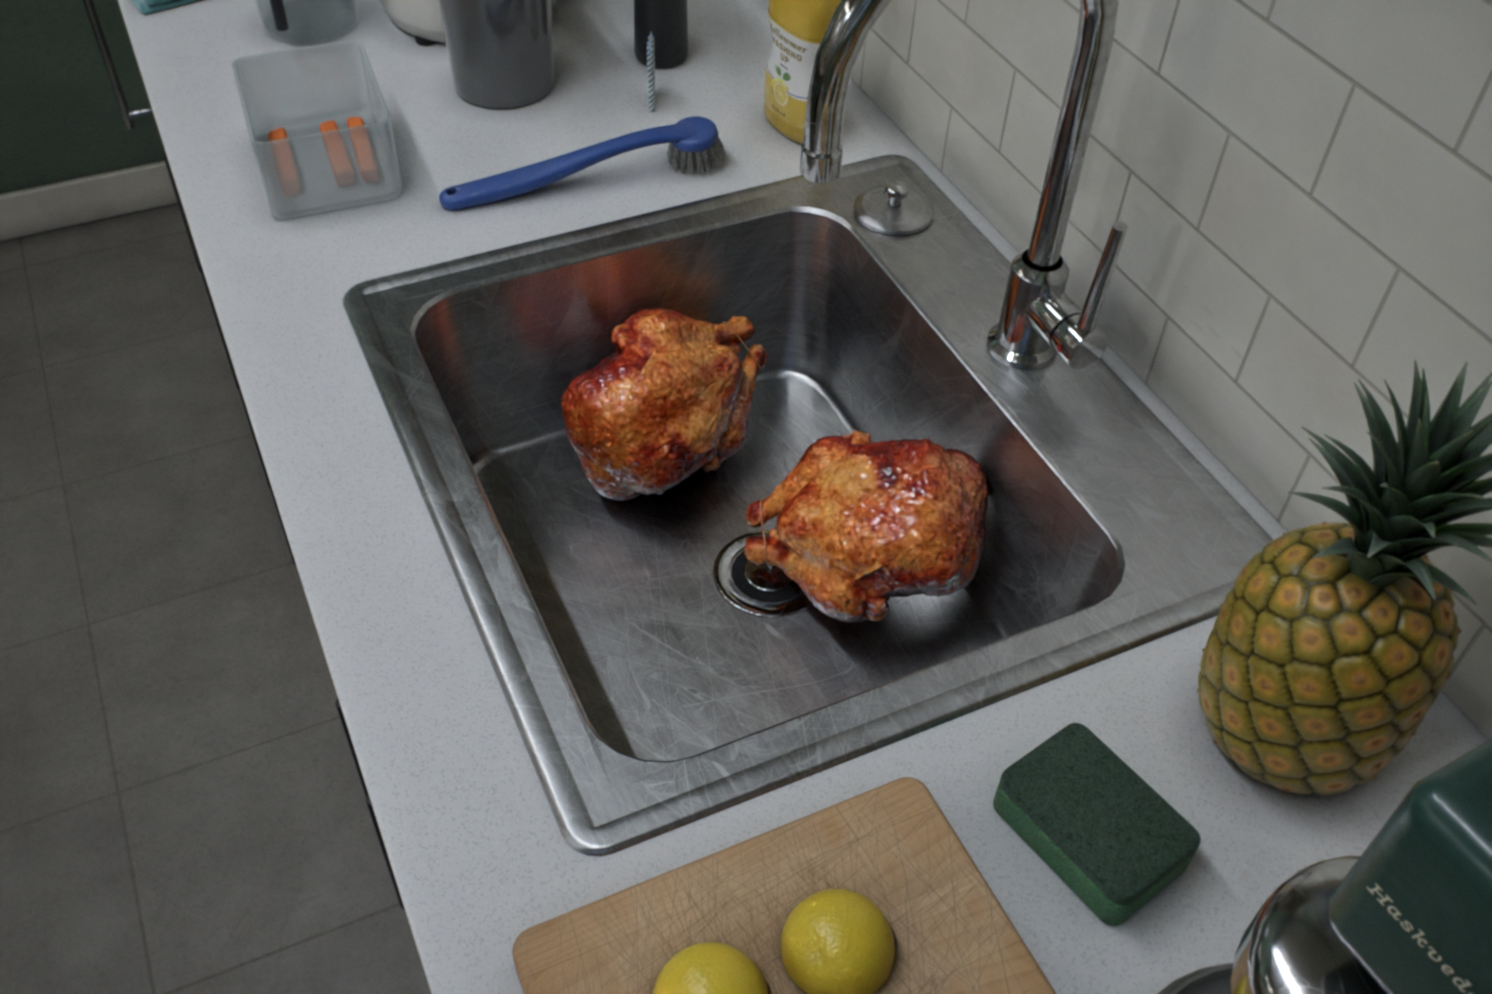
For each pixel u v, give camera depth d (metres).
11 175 2.497
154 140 2.566
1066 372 1.023
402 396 0.981
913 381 1.106
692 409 1.099
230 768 1.809
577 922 0.694
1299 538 0.725
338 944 1.649
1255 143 0.845
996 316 1.066
